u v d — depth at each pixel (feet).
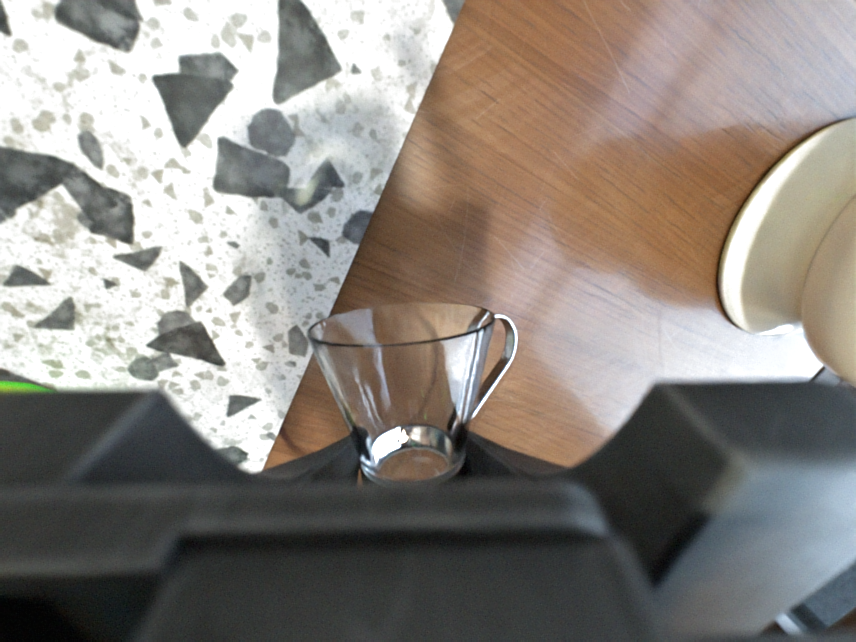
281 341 0.591
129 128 0.446
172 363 0.575
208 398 0.610
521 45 0.489
